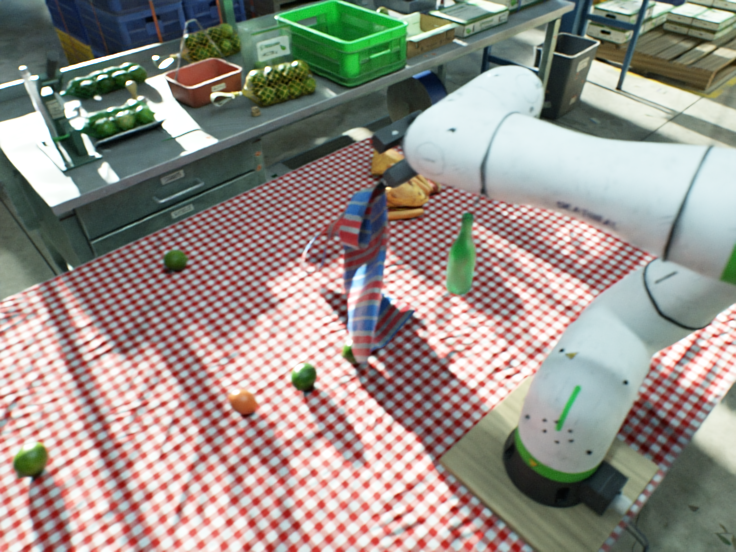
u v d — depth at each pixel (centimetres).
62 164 146.7
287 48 188.6
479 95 66.8
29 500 90.0
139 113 155.2
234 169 169.6
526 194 60.1
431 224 145.7
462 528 85.6
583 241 139.3
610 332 80.0
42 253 255.8
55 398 105.3
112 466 94.4
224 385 107.0
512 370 108.7
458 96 66.8
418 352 112.5
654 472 90.1
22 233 267.7
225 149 163.6
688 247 50.2
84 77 193.5
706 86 378.0
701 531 155.8
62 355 113.4
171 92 177.5
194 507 88.7
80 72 191.8
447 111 64.2
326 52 182.2
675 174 50.0
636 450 95.2
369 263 112.3
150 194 153.8
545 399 74.8
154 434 99.0
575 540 82.2
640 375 78.5
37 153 153.1
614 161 53.9
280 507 88.5
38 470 91.5
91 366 111.1
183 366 110.7
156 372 109.7
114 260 136.4
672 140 328.1
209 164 162.3
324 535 85.1
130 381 108.1
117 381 108.1
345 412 101.9
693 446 175.9
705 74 375.0
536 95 72.4
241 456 95.4
